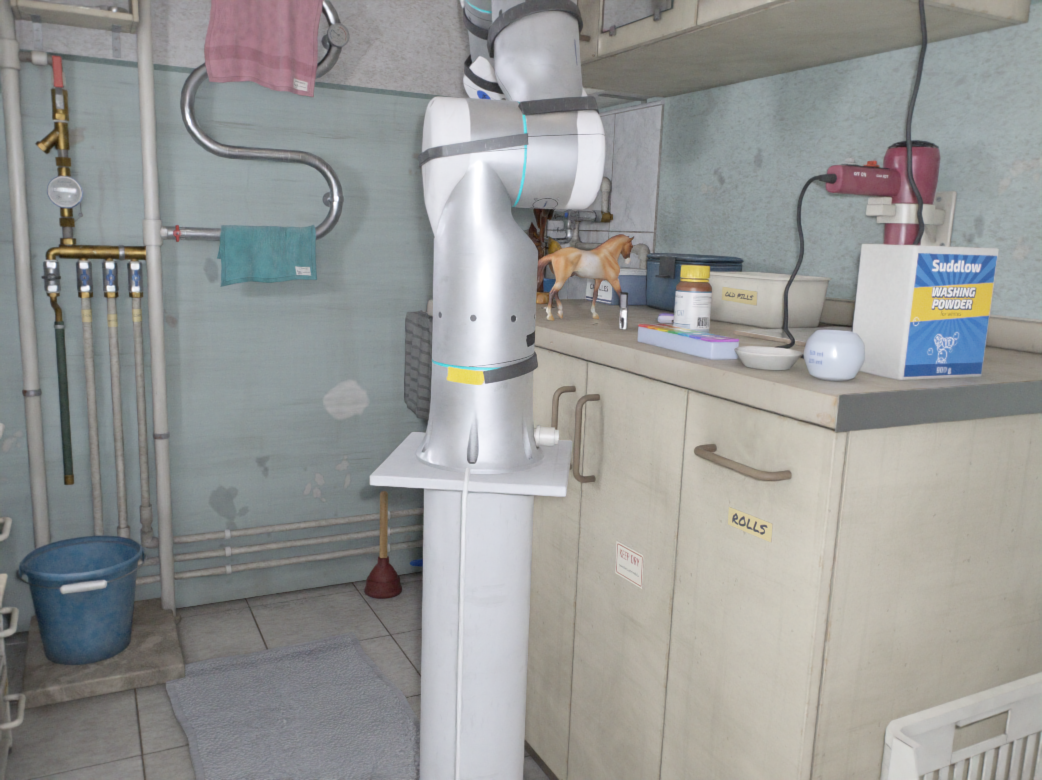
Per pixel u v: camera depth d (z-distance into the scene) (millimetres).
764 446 986
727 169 1877
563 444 1147
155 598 2287
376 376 2457
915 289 950
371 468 2500
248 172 2205
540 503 1493
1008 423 1014
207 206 2176
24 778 1598
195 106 2123
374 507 2527
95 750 1689
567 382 1386
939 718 930
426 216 2438
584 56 1666
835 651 950
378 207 2372
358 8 2254
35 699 1825
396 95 2338
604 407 1290
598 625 1338
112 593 1928
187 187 2148
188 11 2079
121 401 2169
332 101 2266
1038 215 1271
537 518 1506
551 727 1499
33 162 1993
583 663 1386
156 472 2160
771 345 1255
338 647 2122
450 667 1055
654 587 1197
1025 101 1280
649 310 1791
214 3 2016
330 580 2506
